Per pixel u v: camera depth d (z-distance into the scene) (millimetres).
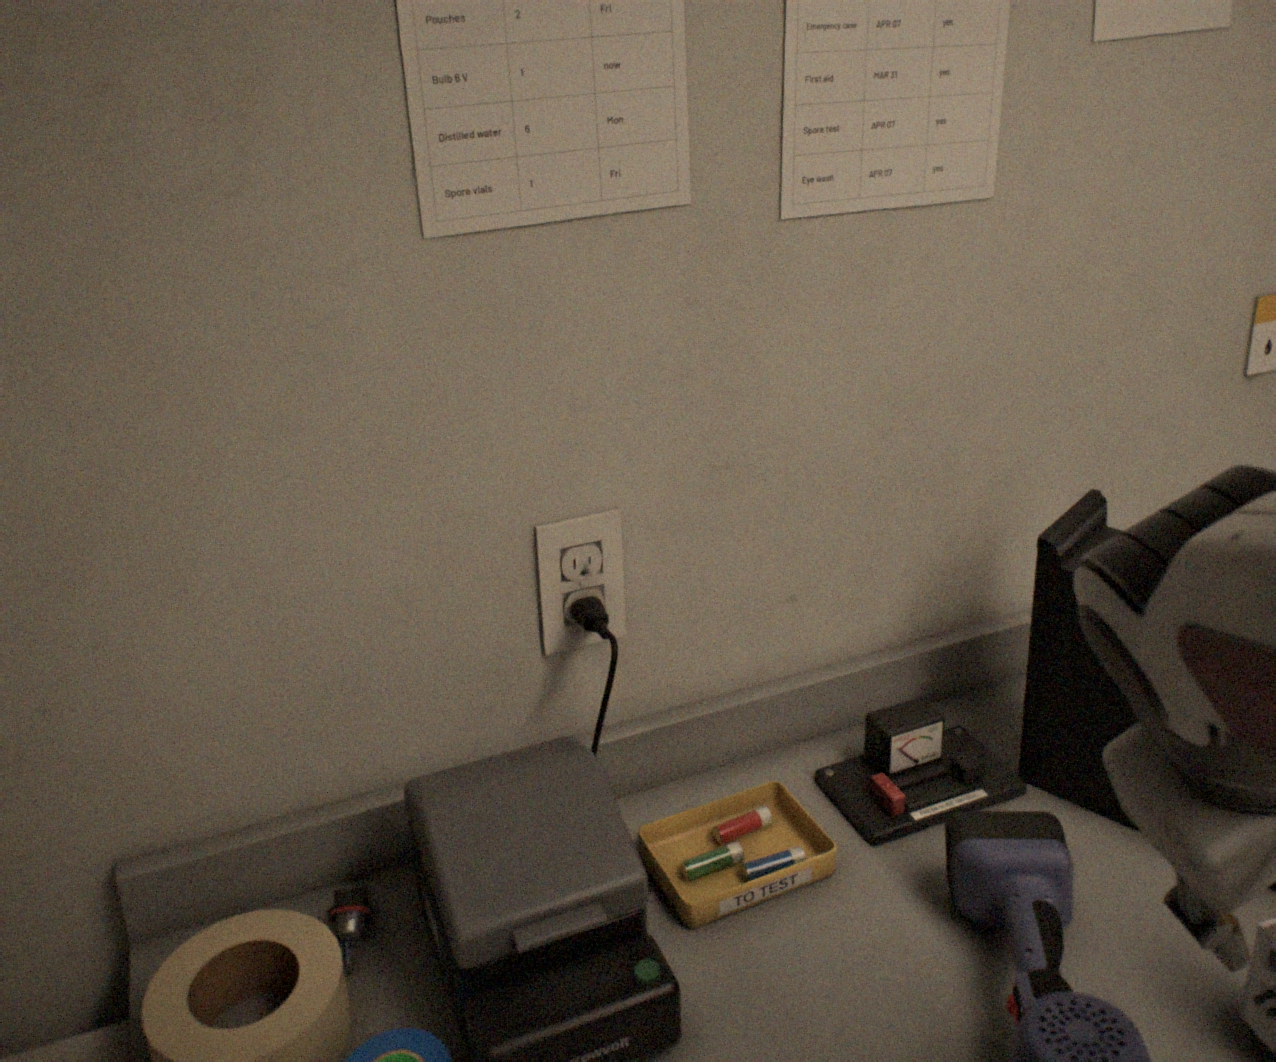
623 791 949
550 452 851
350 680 845
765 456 927
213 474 760
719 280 862
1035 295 984
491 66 747
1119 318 1030
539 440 845
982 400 998
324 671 835
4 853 784
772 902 835
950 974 768
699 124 817
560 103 772
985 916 787
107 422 724
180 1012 704
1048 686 905
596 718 942
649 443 882
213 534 772
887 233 907
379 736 869
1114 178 978
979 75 893
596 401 853
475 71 744
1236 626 272
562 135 779
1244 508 312
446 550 843
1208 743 372
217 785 830
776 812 920
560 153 782
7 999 818
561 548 875
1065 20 910
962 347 971
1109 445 1074
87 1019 847
